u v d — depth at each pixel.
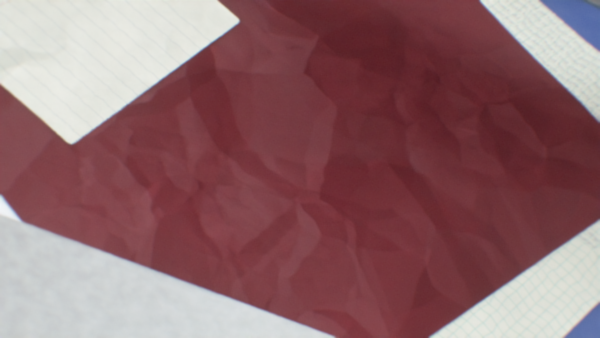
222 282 0.622
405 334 0.635
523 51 0.753
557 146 0.721
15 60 0.655
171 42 0.687
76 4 0.684
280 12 0.718
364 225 0.660
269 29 0.710
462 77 0.730
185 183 0.645
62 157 0.634
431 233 0.668
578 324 0.669
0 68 0.651
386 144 0.691
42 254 0.292
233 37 0.700
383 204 0.669
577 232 0.696
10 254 0.290
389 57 0.722
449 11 0.753
